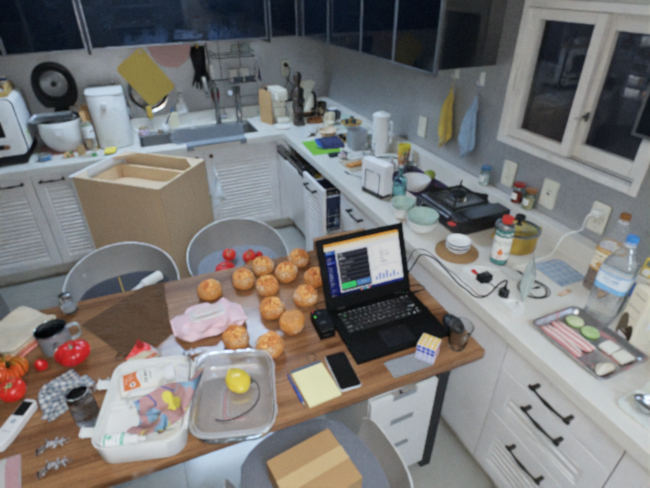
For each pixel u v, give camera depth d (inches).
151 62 122.90
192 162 101.81
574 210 68.97
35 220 111.64
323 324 58.97
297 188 119.60
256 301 66.23
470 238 74.69
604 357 50.96
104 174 104.25
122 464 43.97
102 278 87.27
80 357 54.17
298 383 52.32
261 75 138.47
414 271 75.67
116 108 111.53
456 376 70.41
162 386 46.94
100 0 101.87
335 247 62.01
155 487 70.68
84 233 118.36
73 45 104.09
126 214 95.62
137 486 70.82
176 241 97.68
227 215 133.01
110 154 111.75
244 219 97.34
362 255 63.62
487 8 71.11
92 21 103.26
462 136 85.33
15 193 106.70
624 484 44.77
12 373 52.14
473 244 73.01
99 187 93.99
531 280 57.19
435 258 69.51
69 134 110.77
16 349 56.60
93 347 58.15
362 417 61.10
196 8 110.63
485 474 72.06
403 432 64.18
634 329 51.39
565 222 71.03
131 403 47.57
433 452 75.60
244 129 137.50
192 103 134.32
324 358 56.20
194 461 74.56
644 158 57.10
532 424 56.31
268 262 71.33
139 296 67.16
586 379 48.31
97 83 121.46
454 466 73.35
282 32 121.90
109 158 104.77
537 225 71.28
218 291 66.06
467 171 90.65
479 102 83.14
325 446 51.96
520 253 69.49
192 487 70.68
